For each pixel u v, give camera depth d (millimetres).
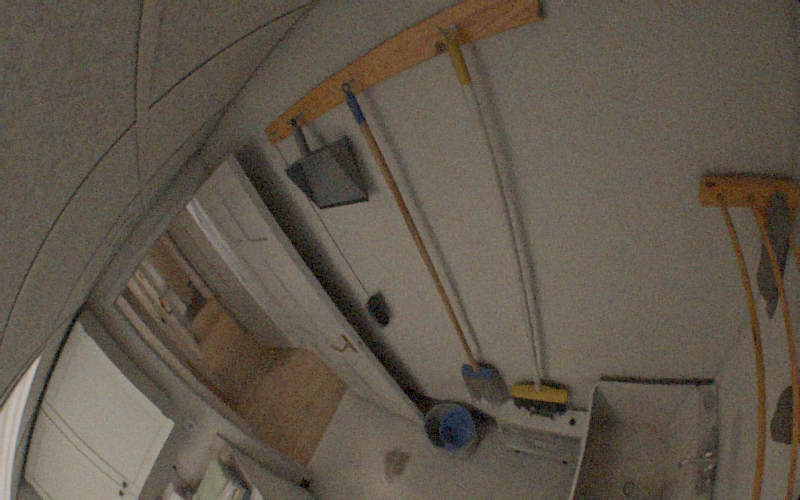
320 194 1025
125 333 1118
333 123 833
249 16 365
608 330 755
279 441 2572
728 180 262
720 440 360
